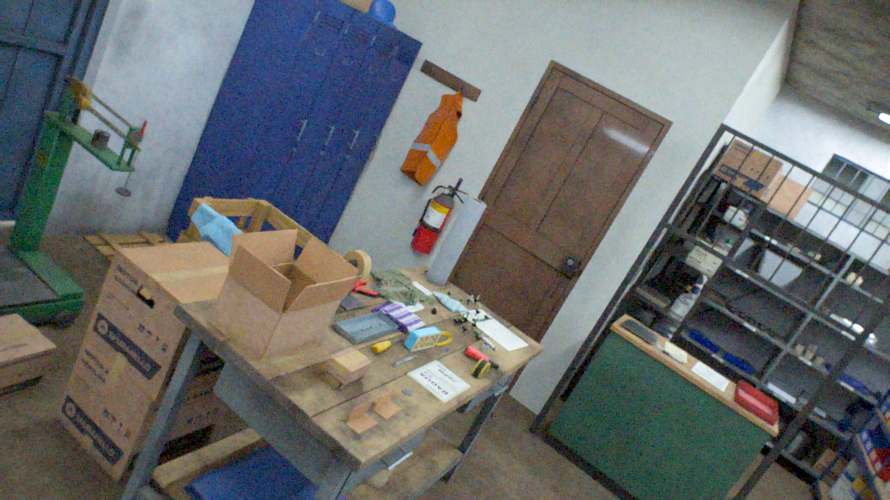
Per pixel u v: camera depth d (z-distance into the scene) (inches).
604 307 167.69
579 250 169.58
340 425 70.85
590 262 168.54
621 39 161.88
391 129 191.13
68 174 135.87
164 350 86.93
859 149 231.83
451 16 180.93
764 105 222.54
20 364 94.93
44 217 119.39
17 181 133.68
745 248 236.34
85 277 133.45
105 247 146.10
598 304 168.30
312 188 177.85
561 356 173.33
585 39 165.66
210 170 158.82
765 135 244.47
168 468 88.94
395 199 191.95
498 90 176.39
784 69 209.75
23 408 96.26
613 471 157.25
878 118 215.46
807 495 220.99
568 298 171.58
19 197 134.70
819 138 236.96
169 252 95.25
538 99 171.82
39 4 117.96
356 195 197.62
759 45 148.90
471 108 180.03
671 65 157.27
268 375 72.70
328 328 89.21
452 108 179.93
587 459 159.82
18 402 96.79
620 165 164.31
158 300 86.65
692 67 155.29
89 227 147.67
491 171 178.64
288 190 169.55
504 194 177.94
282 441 76.40
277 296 71.67
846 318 236.69
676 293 219.92
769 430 141.67
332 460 73.47
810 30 162.64
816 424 242.85
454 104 179.49
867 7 128.71
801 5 148.21
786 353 245.81
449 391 89.58
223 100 155.76
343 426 70.95
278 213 137.83
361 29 157.84
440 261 124.46
